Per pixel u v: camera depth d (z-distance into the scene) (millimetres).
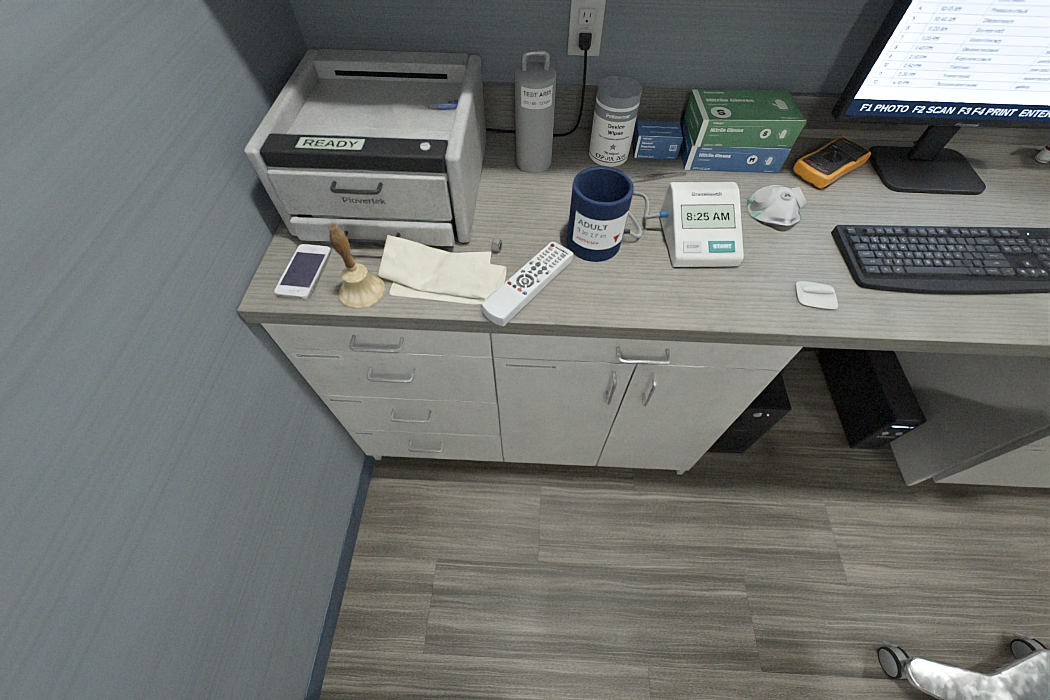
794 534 1481
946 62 862
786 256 915
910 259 883
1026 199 1018
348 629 1326
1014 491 1564
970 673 1200
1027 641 1279
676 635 1326
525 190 1017
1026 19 800
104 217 575
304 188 809
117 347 601
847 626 1343
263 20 876
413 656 1293
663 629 1334
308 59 925
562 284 869
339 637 1315
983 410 1315
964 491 1563
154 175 646
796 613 1360
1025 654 1273
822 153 1041
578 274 883
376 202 827
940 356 1462
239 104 818
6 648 487
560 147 1106
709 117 961
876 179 1051
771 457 1621
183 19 685
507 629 1330
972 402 1349
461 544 1454
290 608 1073
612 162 1054
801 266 901
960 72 876
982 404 1319
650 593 1385
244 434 874
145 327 642
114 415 601
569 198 1004
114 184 587
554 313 831
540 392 1084
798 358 1849
